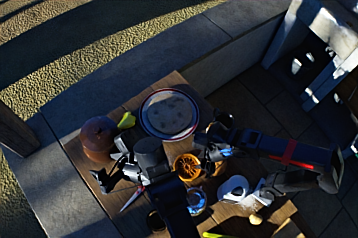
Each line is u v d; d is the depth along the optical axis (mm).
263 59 1889
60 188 1122
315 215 1618
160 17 2164
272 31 1569
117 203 932
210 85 1745
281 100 1873
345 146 1672
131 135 553
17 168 1158
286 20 1416
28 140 1073
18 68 2090
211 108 1017
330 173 479
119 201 934
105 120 826
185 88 1047
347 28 1034
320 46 1794
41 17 2268
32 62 2096
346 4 1261
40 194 1119
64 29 2187
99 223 1073
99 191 947
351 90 1443
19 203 1752
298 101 1853
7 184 1795
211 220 899
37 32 2205
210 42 1305
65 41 2139
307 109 1796
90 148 806
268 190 794
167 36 1327
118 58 1297
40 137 1195
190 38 1317
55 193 1117
